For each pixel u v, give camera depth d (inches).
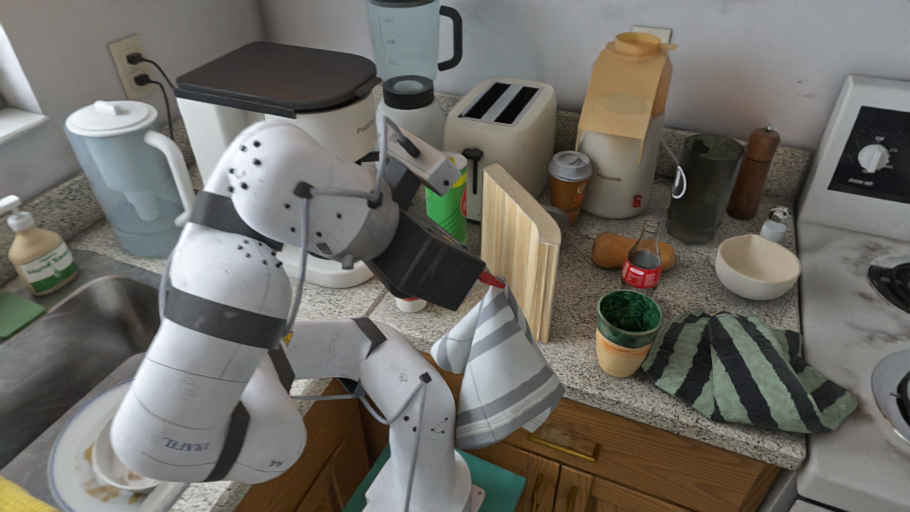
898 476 26.11
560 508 39.59
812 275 37.27
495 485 33.42
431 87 44.58
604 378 30.79
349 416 40.34
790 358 29.74
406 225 17.97
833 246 39.62
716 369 28.85
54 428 37.16
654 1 40.96
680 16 40.81
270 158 15.35
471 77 50.24
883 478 26.06
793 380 27.20
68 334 37.27
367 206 16.97
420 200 45.04
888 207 39.17
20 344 34.51
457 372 26.89
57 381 37.22
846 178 39.35
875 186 38.85
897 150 37.32
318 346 26.12
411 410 24.95
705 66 42.00
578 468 36.58
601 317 28.85
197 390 16.68
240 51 35.59
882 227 40.03
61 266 37.05
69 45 39.27
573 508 38.94
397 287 17.29
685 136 44.71
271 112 30.22
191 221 18.07
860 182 39.10
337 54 34.71
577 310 34.94
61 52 38.89
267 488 31.05
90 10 40.03
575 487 37.29
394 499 29.76
